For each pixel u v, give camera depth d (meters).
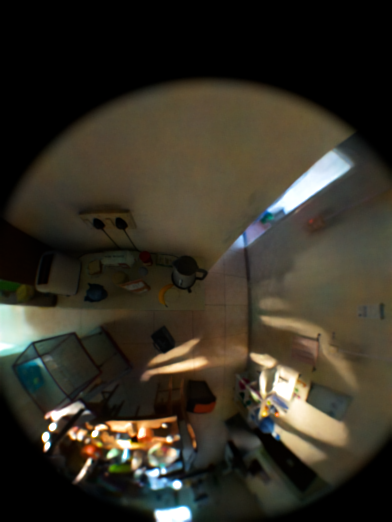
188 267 0.440
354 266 0.410
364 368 0.278
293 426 0.635
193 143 0.094
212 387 1.492
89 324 0.889
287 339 1.065
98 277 0.427
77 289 0.364
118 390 0.930
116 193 0.175
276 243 1.197
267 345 1.372
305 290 0.876
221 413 1.515
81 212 0.172
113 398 0.872
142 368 1.123
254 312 1.710
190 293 0.658
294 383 0.849
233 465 1.007
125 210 0.247
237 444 0.956
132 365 1.033
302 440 0.447
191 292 0.623
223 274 1.709
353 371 0.351
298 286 0.956
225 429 1.518
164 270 0.601
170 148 0.098
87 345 0.758
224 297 1.685
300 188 1.194
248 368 1.718
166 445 0.456
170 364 1.280
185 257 0.439
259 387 1.374
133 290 0.441
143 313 1.204
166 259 0.607
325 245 0.615
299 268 0.927
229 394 1.612
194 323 1.464
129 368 0.944
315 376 0.652
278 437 0.623
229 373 1.636
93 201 0.163
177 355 1.332
